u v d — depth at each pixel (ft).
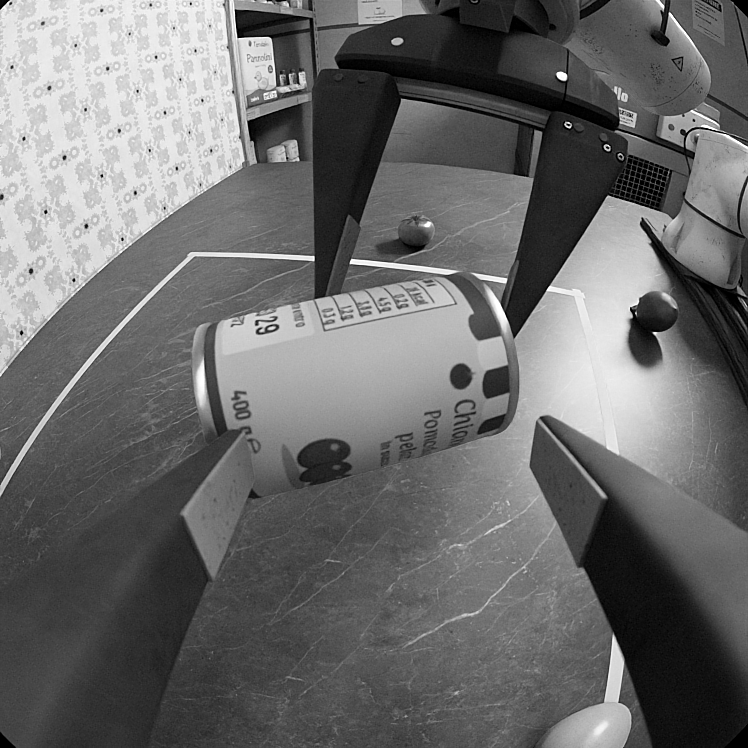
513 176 2.918
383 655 0.691
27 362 1.444
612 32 0.474
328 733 0.550
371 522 0.935
